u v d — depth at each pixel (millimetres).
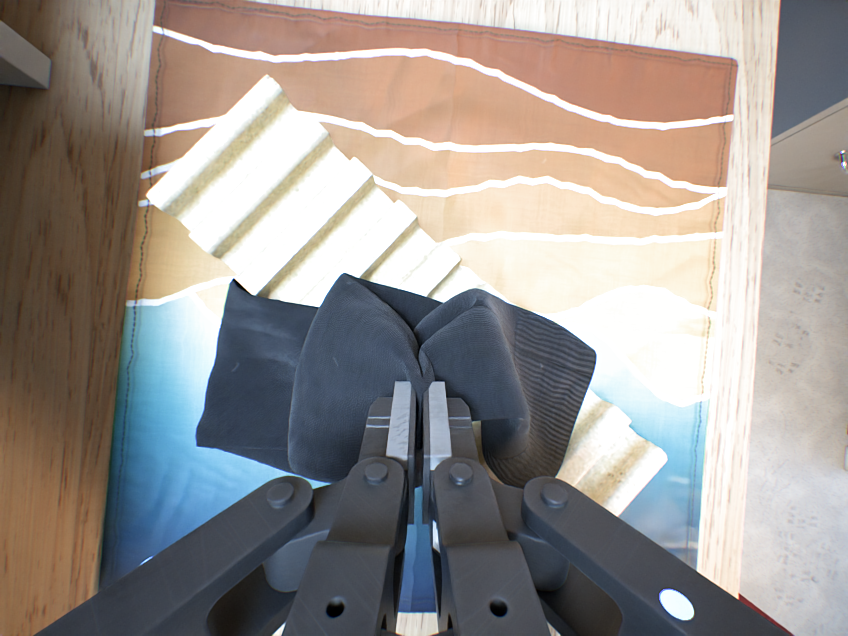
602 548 68
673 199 223
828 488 1038
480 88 216
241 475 207
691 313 223
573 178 219
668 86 223
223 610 76
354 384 141
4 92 202
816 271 1040
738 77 227
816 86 722
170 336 206
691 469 223
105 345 205
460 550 62
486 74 216
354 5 214
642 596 61
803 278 1037
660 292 222
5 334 202
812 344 1038
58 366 203
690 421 223
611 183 221
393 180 213
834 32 697
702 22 226
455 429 106
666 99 223
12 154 202
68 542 203
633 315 221
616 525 73
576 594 80
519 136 217
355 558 60
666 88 223
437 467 86
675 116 223
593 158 220
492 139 216
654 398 222
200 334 207
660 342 222
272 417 201
